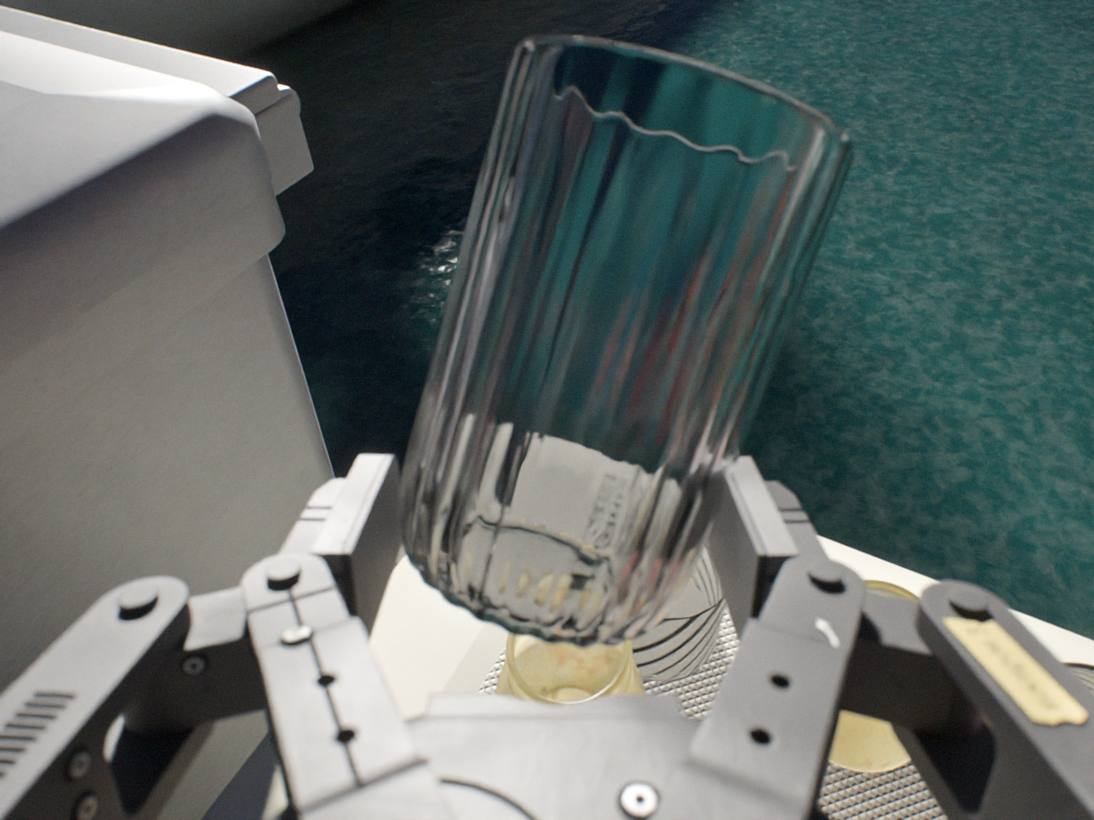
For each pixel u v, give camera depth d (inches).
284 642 3.64
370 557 5.27
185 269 18.77
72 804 3.43
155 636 3.98
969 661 3.86
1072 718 3.51
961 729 4.32
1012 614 4.20
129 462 20.07
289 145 22.70
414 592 21.41
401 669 19.23
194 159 17.95
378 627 21.06
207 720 4.40
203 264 19.19
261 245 20.69
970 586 4.42
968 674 3.86
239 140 18.81
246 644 4.29
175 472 21.68
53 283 15.82
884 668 4.32
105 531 20.21
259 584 4.38
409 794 2.78
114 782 3.71
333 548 4.79
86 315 16.87
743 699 3.34
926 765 4.28
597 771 3.27
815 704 3.32
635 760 3.33
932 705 4.30
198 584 24.38
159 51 22.13
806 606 4.24
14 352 15.59
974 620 4.15
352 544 4.83
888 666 4.30
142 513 21.13
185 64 21.47
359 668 3.50
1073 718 3.51
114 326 17.56
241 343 22.14
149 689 4.19
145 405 19.85
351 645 3.63
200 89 18.97
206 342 20.93
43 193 15.79
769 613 4.18
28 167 16.17
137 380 19.34
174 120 17.90
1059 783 3.27
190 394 21.10
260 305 22.27
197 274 19.13
